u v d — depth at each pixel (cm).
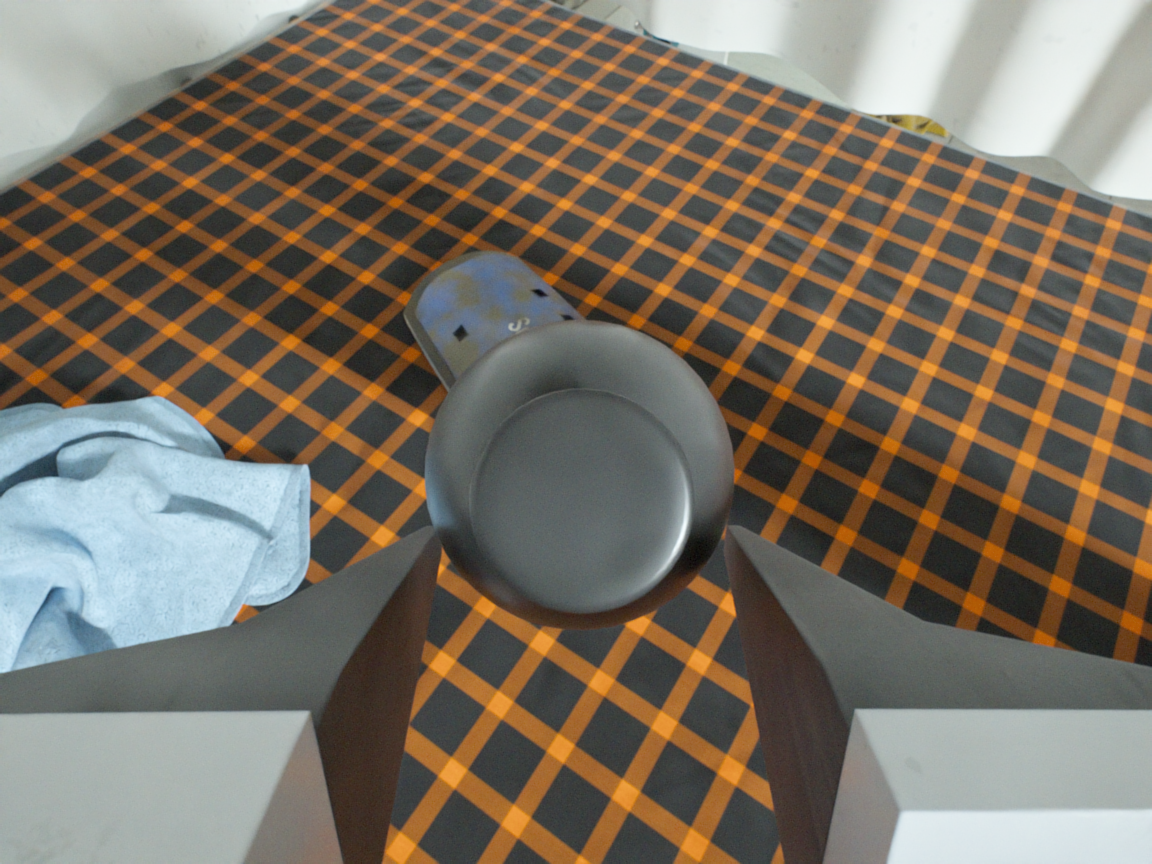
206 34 54.9
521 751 29.3
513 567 7.9
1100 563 34.4
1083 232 47.3
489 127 52.3
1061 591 33.6
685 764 29.2
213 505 33.6
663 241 46.1
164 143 50.4
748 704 30.5
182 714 7.0
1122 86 45.9
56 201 46.8
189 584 32.0
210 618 31.5
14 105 47.3
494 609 32.5
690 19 57.3
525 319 37.8
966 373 40.6
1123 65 45.4
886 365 40.8
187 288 42.9
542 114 53.3
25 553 28.9
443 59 56.9
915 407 39.2
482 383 10.8
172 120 51.8
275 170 49.1
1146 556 34.7
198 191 47.7
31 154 55.6
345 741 8.0
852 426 38.5
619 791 28.6
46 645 28.5
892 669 7.9
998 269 45.3
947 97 52.1
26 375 39.2
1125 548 34.9
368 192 48.1
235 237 45.4
